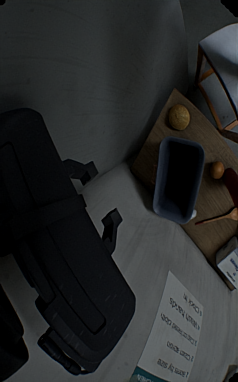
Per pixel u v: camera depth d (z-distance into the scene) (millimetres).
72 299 82
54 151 108
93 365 76
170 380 159
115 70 190
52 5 55
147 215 469
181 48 309
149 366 181
